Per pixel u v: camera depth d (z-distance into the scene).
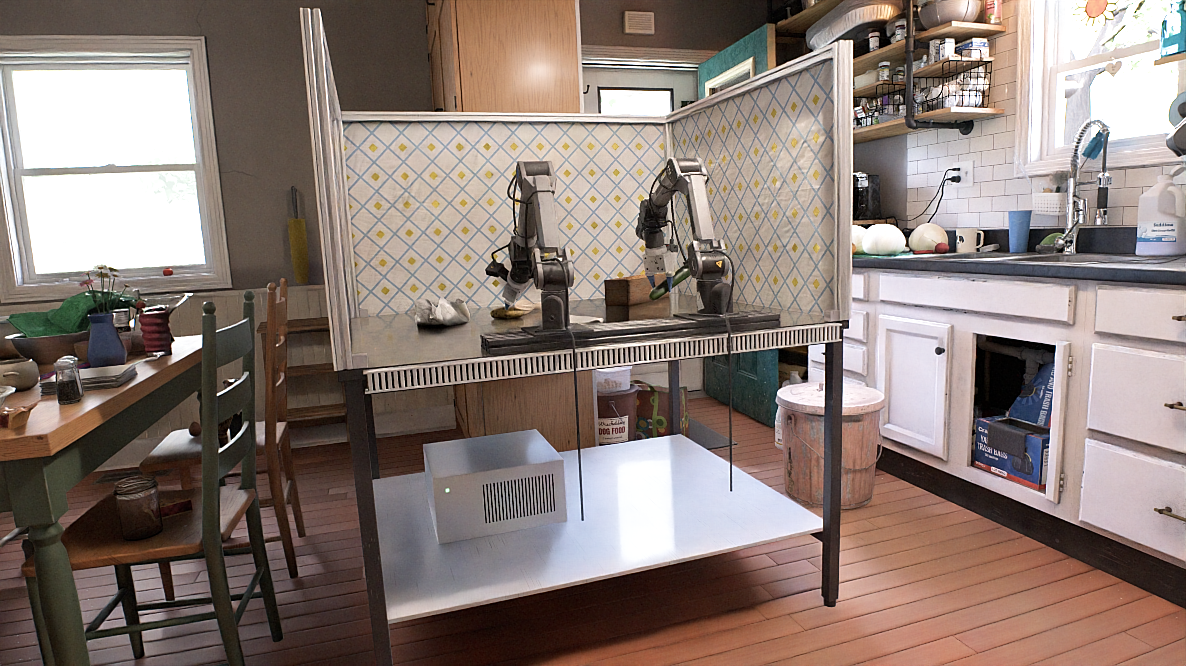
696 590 1.964
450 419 3.788
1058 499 1.979
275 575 2.154
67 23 3.007
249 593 1.603
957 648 1.620
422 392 3.735
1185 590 1.702
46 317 2.059
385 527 1.957
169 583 1.988
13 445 1.114
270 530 2.506
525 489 1.894
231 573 2.175
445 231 2.381
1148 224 2.101
